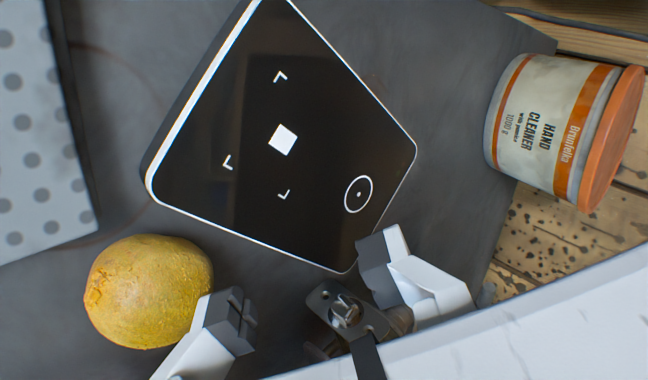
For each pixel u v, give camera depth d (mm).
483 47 302
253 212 183
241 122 160
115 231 160
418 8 234
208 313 125
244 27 145
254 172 174
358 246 120
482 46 300
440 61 270
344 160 211
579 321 63
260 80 159
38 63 101
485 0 493
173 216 178
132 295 133
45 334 154
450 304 87
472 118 331
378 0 210
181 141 146
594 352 58
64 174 118
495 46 315
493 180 413
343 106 196
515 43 337
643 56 369
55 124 111
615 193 412
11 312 141
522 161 334
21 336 147
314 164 197
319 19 190
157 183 145
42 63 102
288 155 184
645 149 382
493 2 486
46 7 102
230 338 124
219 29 159
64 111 111
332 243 231
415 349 74
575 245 452
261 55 155
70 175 119
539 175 329
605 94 275
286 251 207
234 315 124
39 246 120
